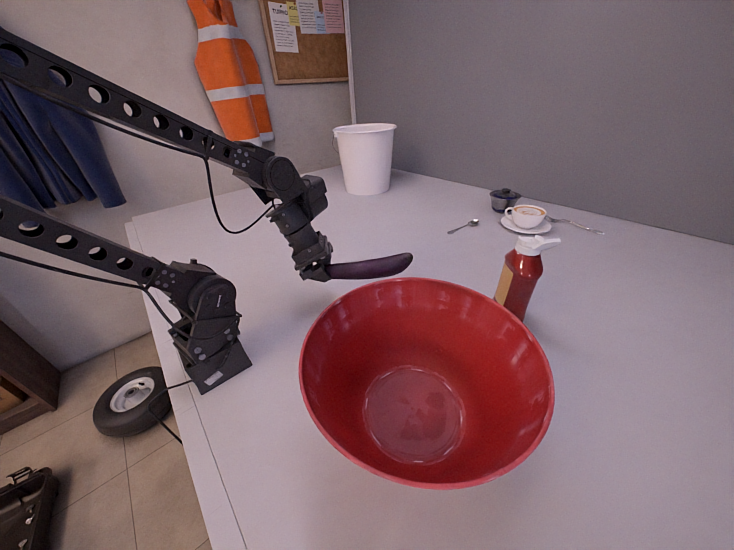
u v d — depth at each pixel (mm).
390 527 301
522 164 1064
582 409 397
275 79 1578
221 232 977
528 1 850
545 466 341
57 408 1304
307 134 1862
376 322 451
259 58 1500
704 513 293
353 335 431
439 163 1345
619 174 861
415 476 316
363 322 440
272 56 1520
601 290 612
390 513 311
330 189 1325
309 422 403
